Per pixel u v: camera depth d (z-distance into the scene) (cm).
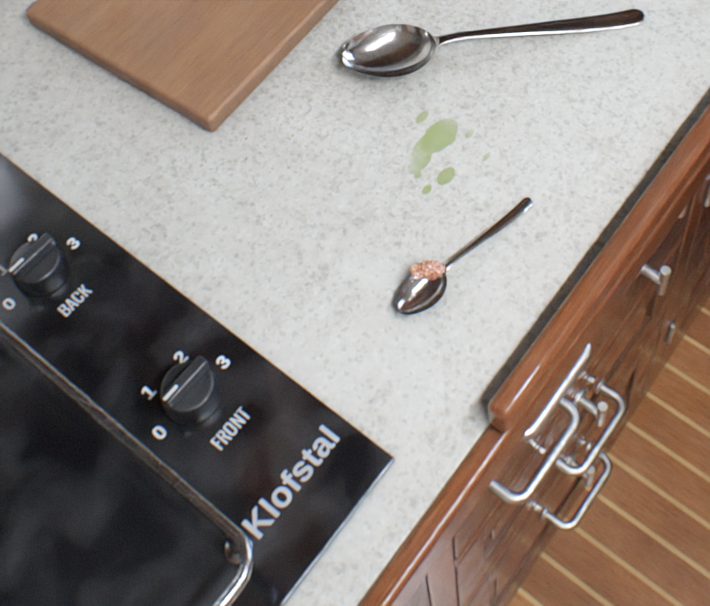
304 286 85.3
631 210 84.9
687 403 169.8
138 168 92.5
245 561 67.2
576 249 86.5
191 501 69.6
